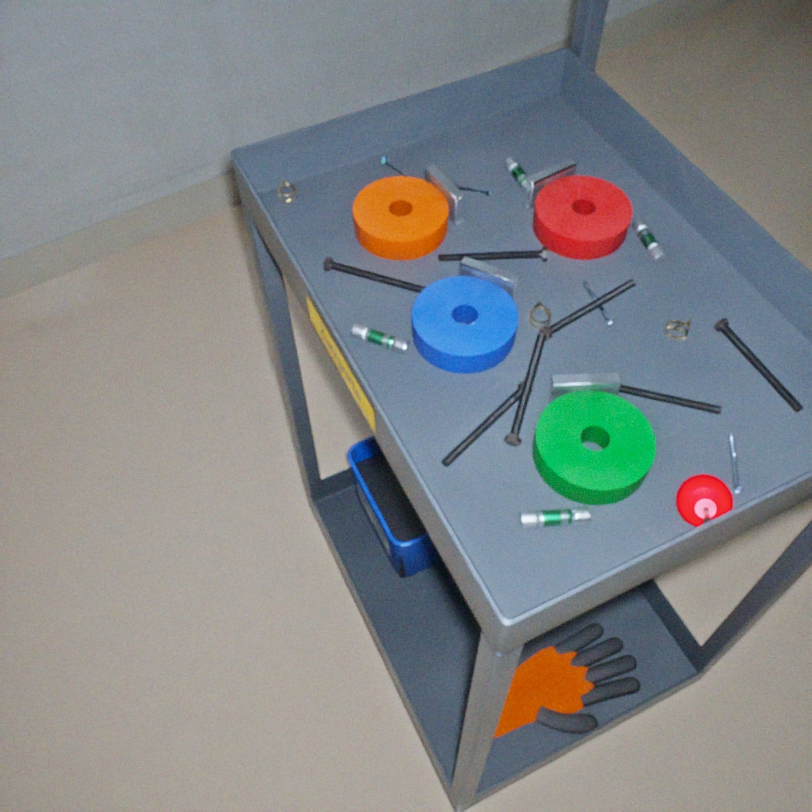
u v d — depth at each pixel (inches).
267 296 37.17
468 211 32.65
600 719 46.84
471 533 24.53
